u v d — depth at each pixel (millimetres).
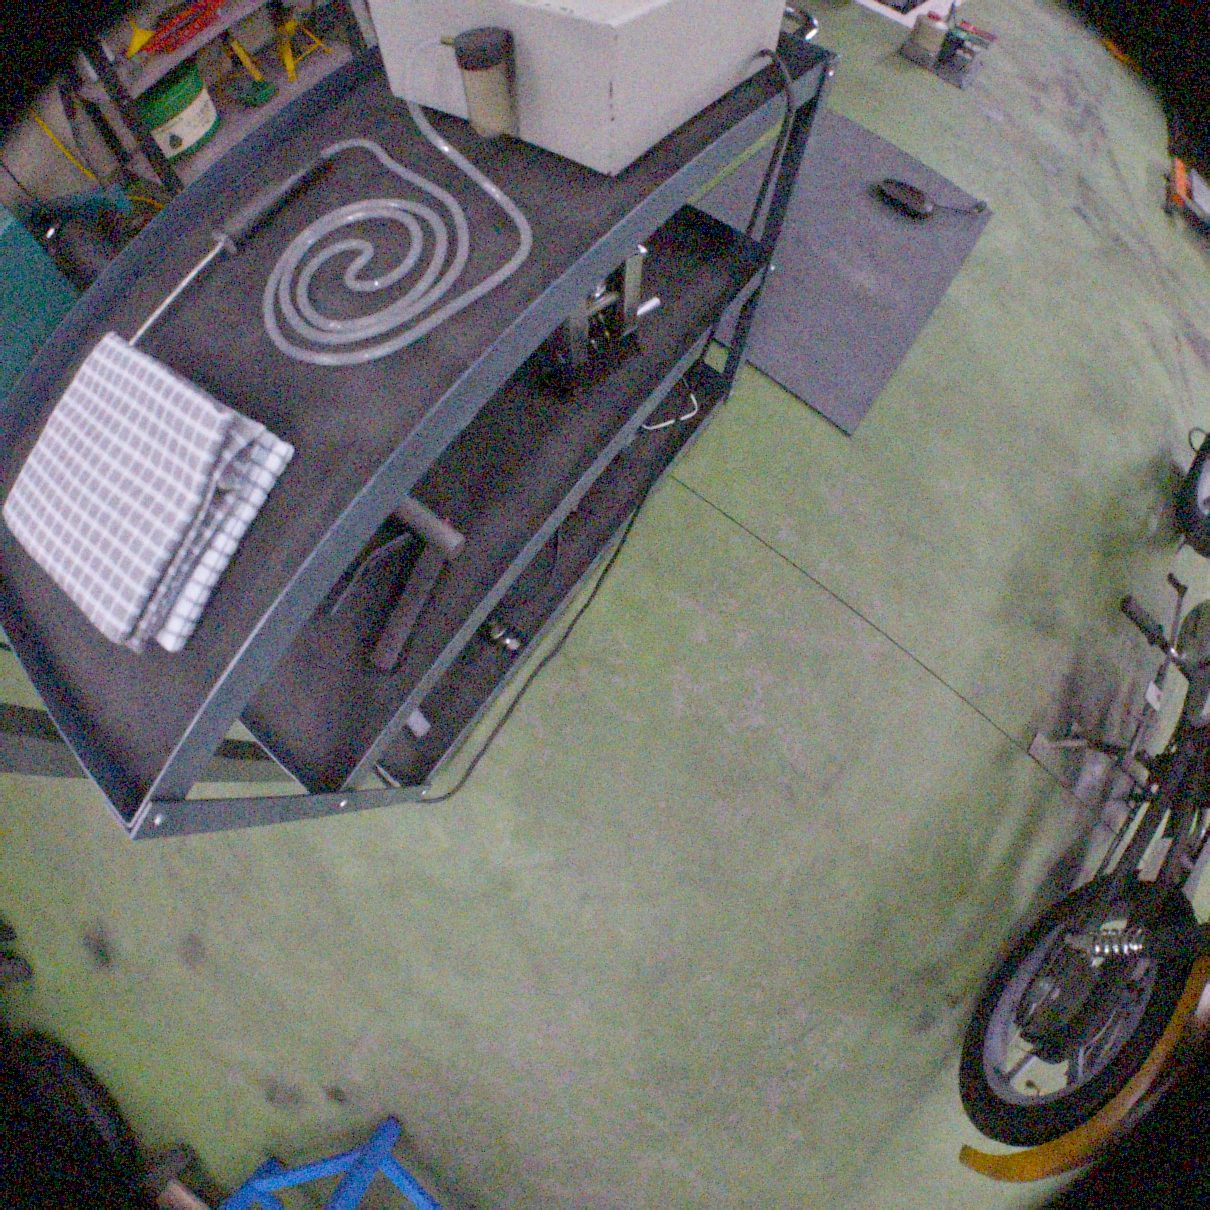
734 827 1054
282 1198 843
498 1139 912
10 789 1041
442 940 1008
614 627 1132
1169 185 1540
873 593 1144
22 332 955
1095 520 1180
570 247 412
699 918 1018
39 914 975
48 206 1085
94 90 994
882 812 1054
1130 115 1665
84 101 1072
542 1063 955
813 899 1022
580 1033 970
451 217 421
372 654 628
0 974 821
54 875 1001
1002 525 1175
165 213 402
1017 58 1677
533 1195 878
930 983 974
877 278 1302
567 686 1109
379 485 344
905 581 1149
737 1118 921
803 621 1133
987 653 1116
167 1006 950
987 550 1163
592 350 683
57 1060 818
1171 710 1079
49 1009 915
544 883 1034
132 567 299
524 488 703
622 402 726
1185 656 826
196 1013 951
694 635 1128
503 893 1029
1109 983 613
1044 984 715
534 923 1018
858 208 1356
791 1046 956
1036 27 1817
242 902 1013
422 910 1021
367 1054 951
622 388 730
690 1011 978
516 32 319
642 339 746
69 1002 927
